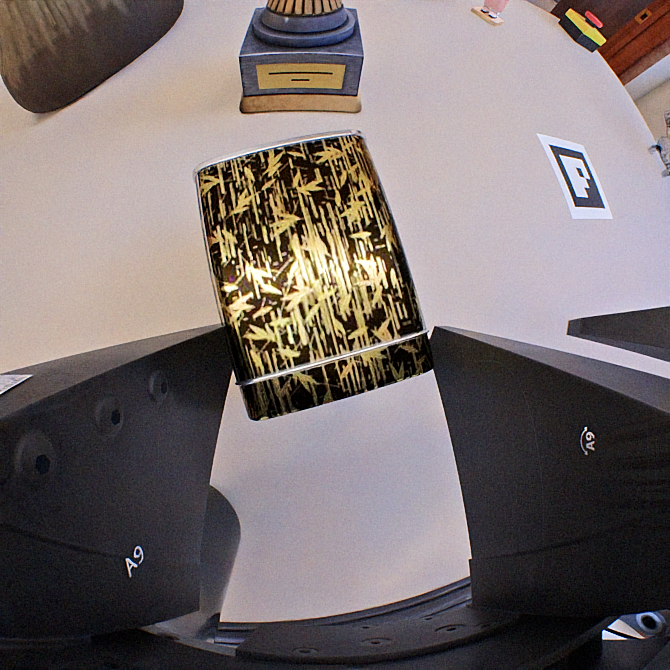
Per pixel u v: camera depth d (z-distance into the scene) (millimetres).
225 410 147
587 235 175
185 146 144
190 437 59
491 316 162
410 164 158
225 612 143
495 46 172
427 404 158
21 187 126
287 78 123
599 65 206
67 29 55
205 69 144
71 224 135
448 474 159
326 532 152
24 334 130
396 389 156
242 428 148
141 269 142
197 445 63
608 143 187
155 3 92
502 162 166
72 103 130
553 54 186
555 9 490
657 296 191
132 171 140
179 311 145
